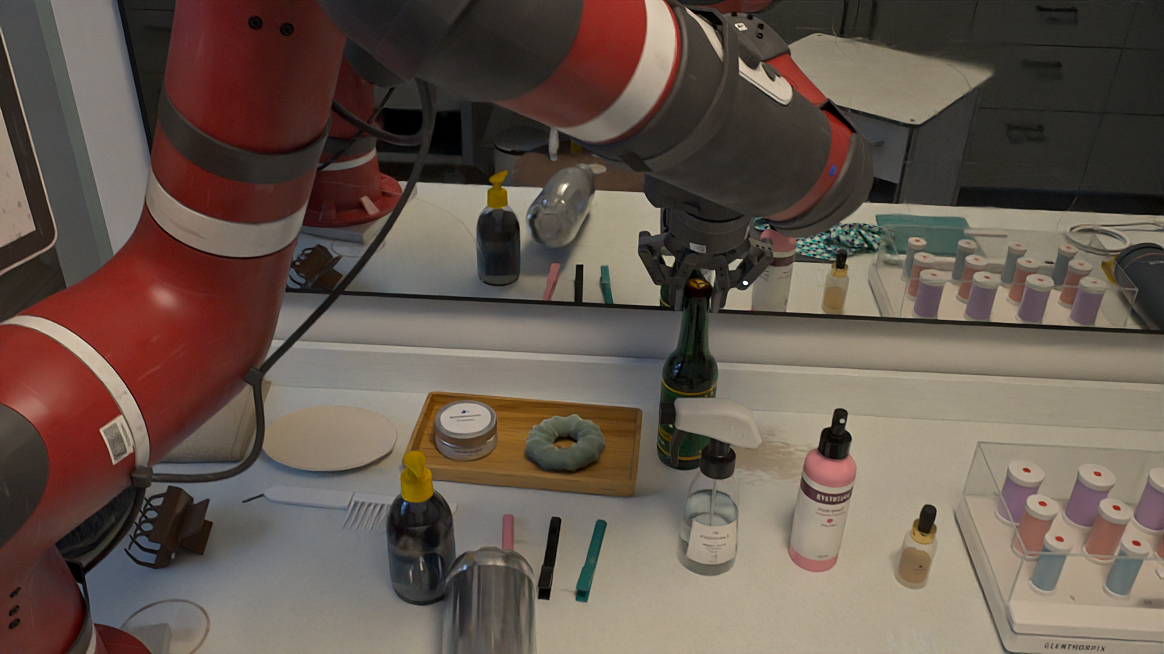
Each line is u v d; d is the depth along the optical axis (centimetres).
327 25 62.4
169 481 69.8
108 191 117.8
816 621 99.3
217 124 63.4
